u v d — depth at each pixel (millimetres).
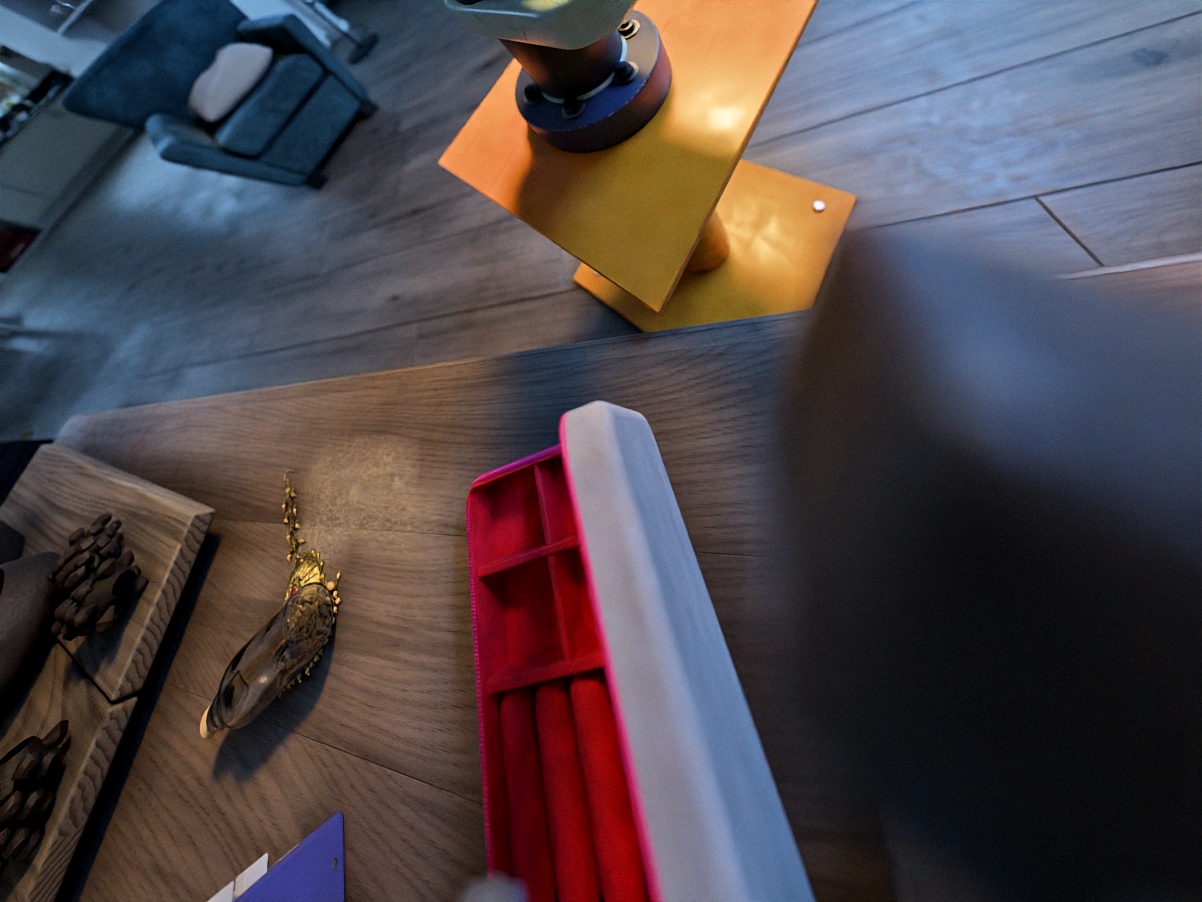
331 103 1804
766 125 903
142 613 323
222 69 1570
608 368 289
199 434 478
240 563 353
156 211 2950
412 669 250
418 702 239
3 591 339
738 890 84
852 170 764
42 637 340
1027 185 627
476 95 1596
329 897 206
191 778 278
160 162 3773
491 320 984
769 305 701
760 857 101
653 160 340
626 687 104
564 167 387
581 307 886
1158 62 629
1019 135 666
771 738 173
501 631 230
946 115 736
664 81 361
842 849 152
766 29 356
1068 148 627
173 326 1812
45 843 261
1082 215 580
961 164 684
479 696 204
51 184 4873
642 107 347
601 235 325
